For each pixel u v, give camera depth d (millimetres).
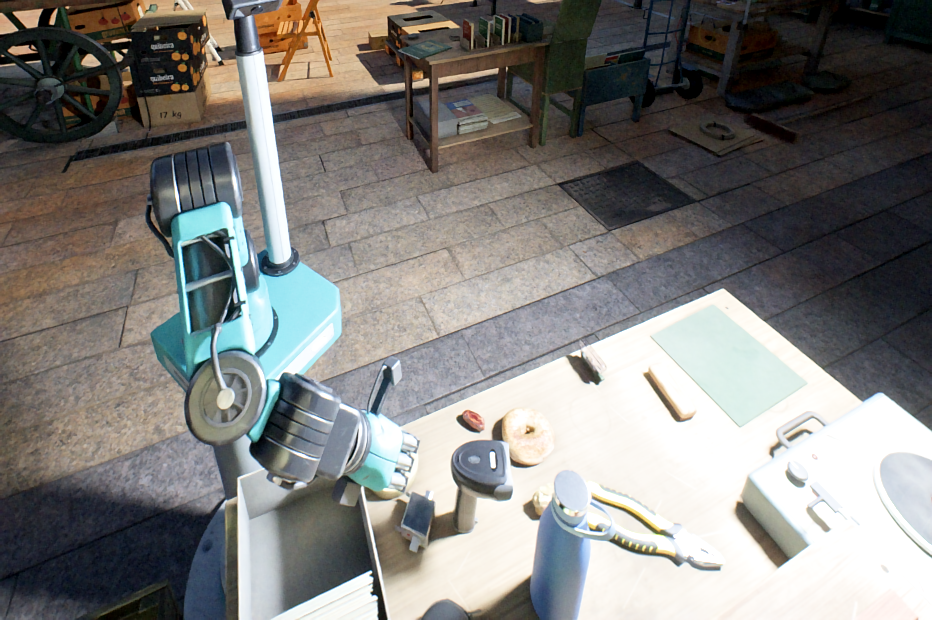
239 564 661
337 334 1027
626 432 906
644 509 785
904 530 704
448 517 794
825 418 920
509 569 733
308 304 1023
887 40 4820
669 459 863
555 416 936
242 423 447
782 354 1041
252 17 914
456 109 3191
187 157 584
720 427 910
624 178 2876
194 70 3614
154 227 561
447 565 740
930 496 727
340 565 741
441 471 855
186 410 442
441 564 741
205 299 512
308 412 472
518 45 2888
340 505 811
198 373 457
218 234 549
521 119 3210
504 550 754
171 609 799
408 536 765
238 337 488
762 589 539
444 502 813
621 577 722
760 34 3849
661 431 906
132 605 783
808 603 527
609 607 693
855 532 582
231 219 566
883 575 546
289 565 742
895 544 689
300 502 816
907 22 4627
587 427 916
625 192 2749
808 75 3943
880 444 808
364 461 523
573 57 3065
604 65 3225
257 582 725
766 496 750
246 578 693
